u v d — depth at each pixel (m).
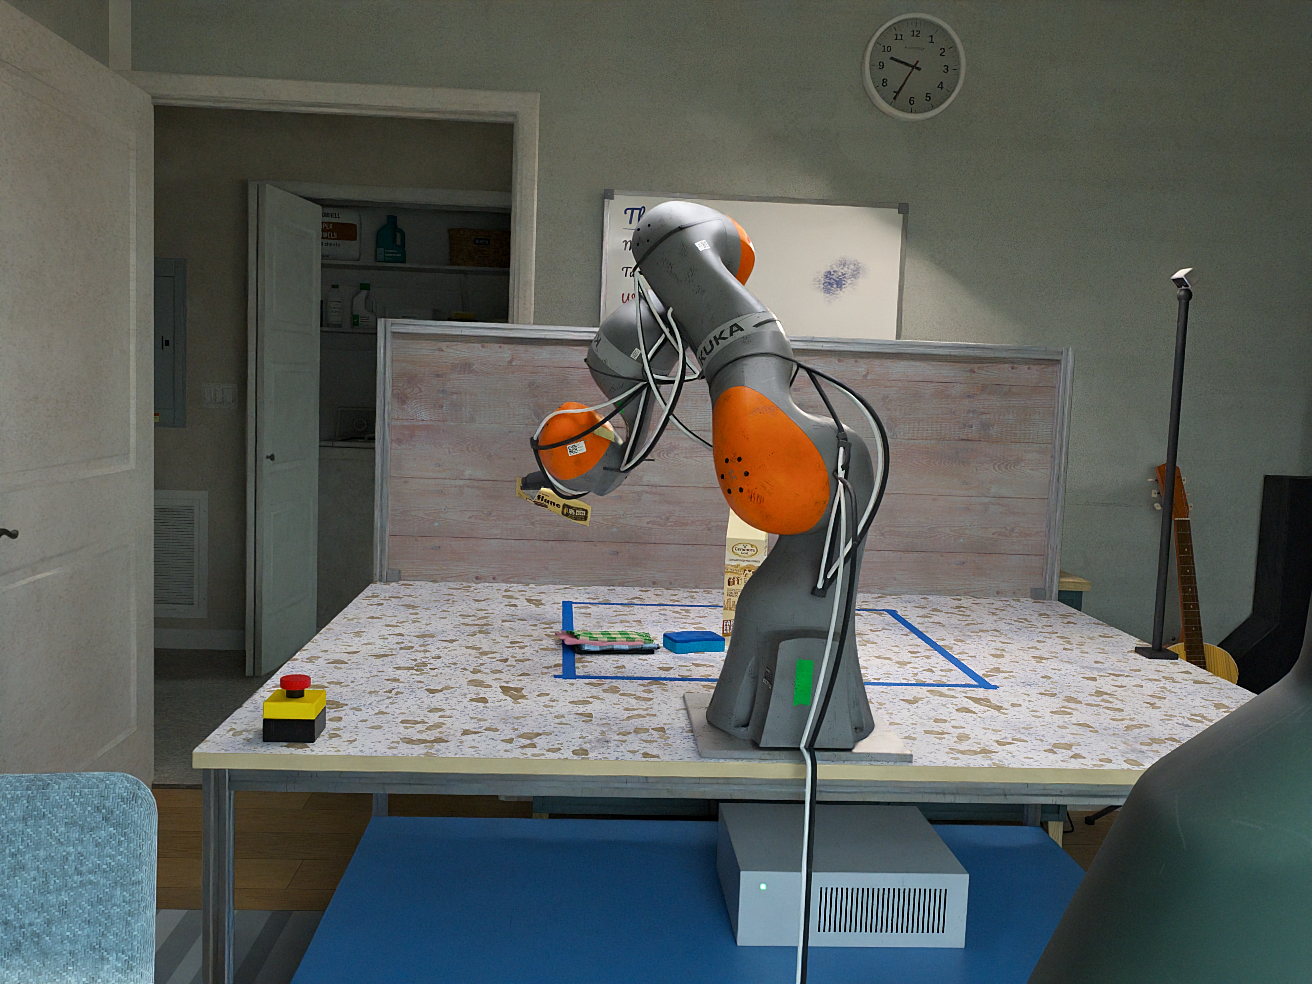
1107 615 3.638
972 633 2.435
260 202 4.658
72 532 2.903
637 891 2.441
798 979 1.526
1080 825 3.548
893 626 2.476
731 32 3.409
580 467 1.945
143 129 3.271
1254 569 3.652
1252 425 3.609
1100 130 3.498
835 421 1.628
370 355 6.310
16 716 2.650
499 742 1.587
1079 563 3.618
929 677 2.043
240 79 3.326
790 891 2.216
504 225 6.288
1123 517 3.612
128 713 3.308
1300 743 0.195
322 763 1.509
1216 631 3.664
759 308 1.721
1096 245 3.529
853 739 1.605
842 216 3.465
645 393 1.878
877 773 1.555
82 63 2.872
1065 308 3.541
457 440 2.771
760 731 1.575
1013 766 1.570
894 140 3.465
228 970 1.546
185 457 5.254
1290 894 0.177
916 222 3.491
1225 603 3.657
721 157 3.440
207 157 5.140
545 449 1.931
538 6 3.371
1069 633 2.474
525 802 3.560
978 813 3.190
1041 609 2.742
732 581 2.212
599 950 2.182
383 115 3.422
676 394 1.742
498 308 6.326
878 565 2.860
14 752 2.646
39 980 0.897
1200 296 3.562
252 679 4.840
